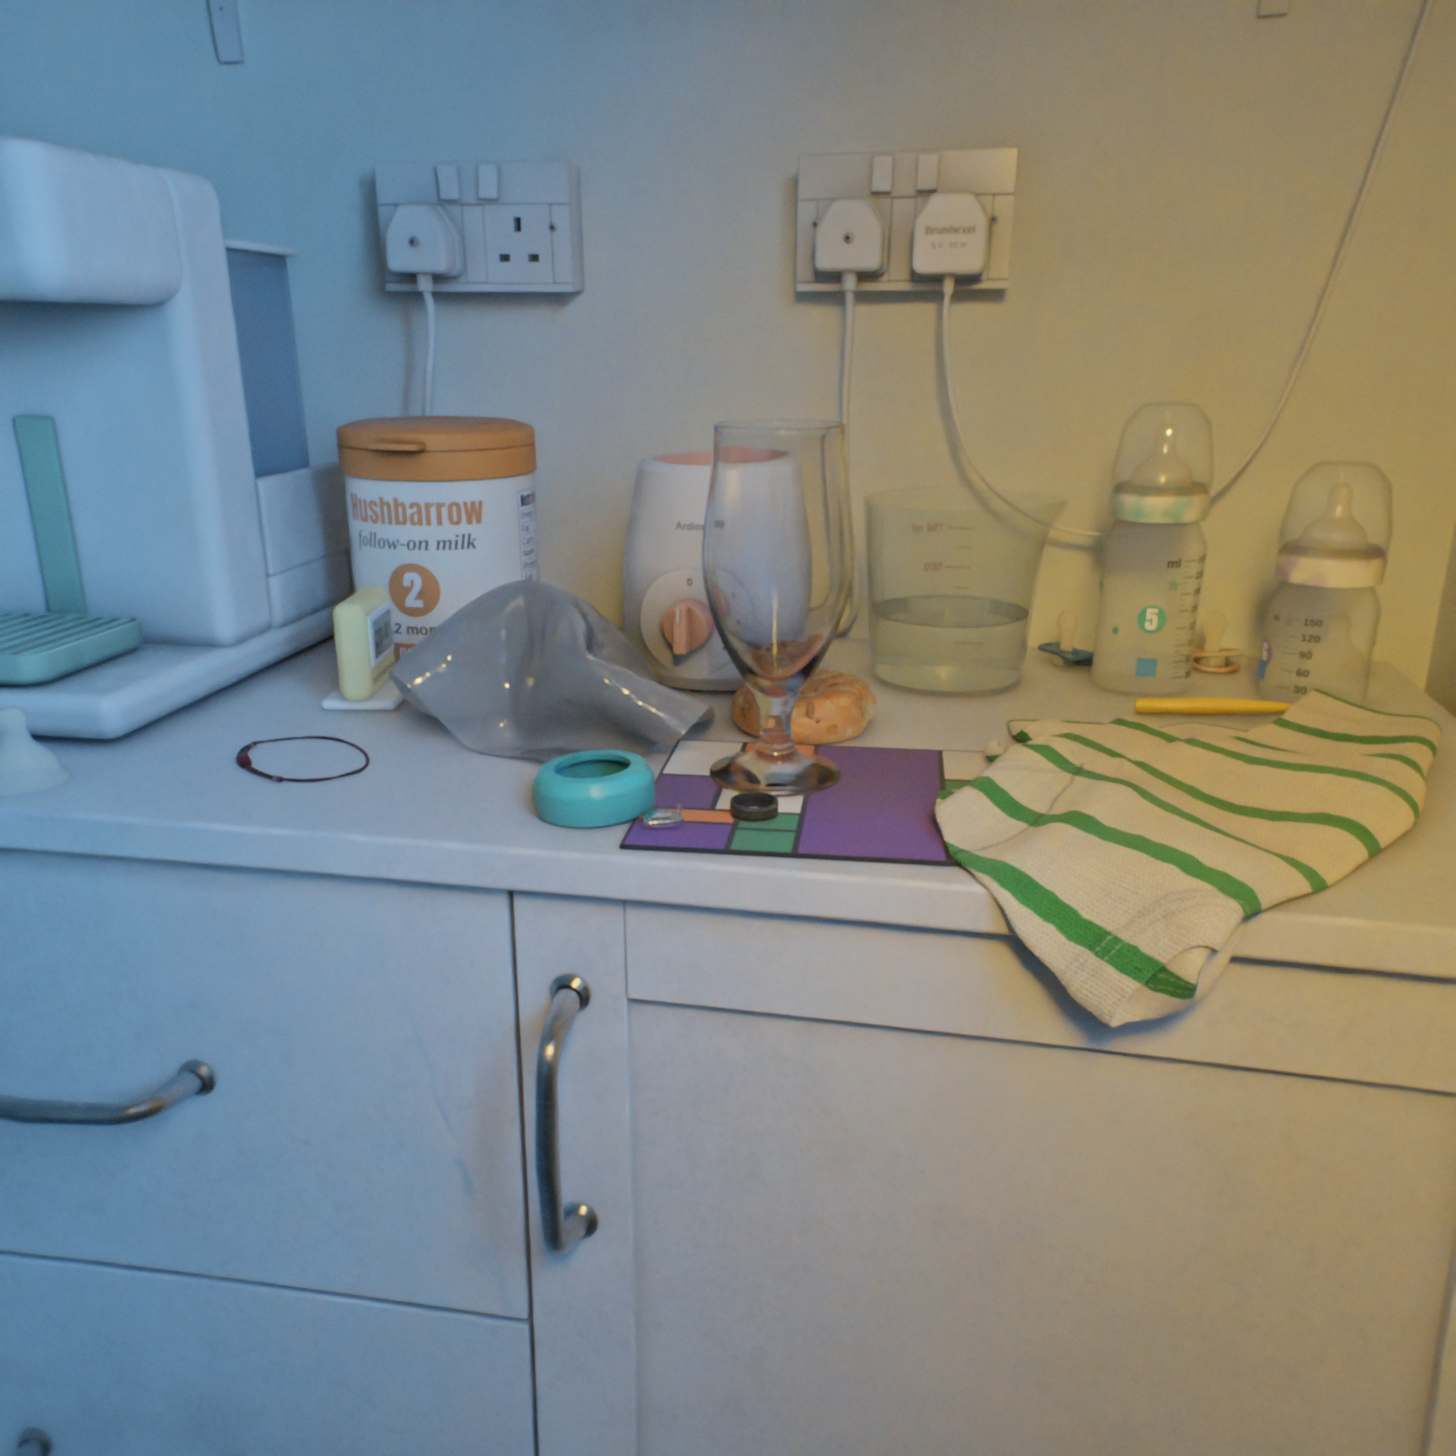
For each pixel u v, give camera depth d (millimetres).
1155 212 878
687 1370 680
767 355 956
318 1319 711
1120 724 716
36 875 660
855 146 903
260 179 996
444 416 927
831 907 563
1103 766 640
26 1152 716
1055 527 904
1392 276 863
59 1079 697
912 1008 583
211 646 830
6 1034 695
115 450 797
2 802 646
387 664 825
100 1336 746
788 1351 663
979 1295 630
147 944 659
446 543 846
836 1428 671
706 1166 640
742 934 589
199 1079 671
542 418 1005
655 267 955
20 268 661
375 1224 684
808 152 911
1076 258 896
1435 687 911
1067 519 947
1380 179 849
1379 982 536
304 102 973
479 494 846
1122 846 548
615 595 1036
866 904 559
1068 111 871
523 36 928
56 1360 757
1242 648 950
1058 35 860
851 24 883
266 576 867
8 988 685
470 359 1003
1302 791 618
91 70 999
